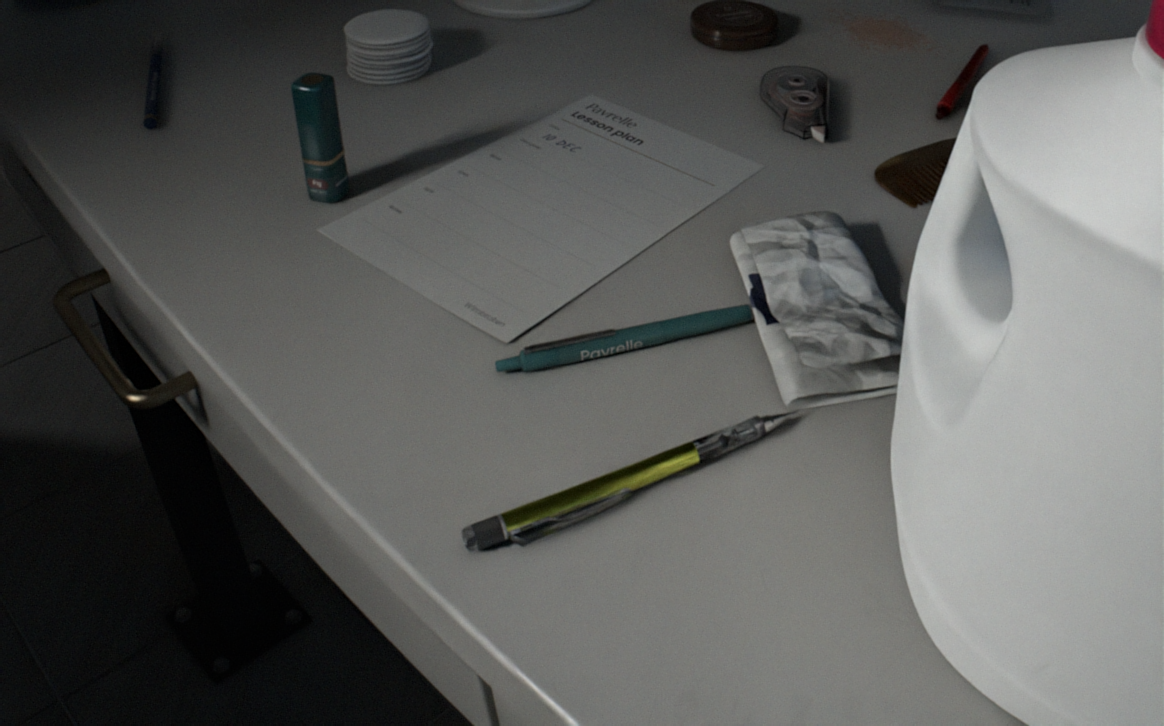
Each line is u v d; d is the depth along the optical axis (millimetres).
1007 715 333
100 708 867
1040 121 280
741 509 399
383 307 469
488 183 577
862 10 894
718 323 491
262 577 1052
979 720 330
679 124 672
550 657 326
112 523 1067
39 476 1095
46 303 1360
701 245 556
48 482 1091
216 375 413
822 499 410
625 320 491
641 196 589
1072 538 289
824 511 404
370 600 438
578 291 504
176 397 541
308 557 1098
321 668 977
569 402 436
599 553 368
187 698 906
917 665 346
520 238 536
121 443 1174
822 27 849
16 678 866
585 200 577
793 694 329
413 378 432
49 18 666
